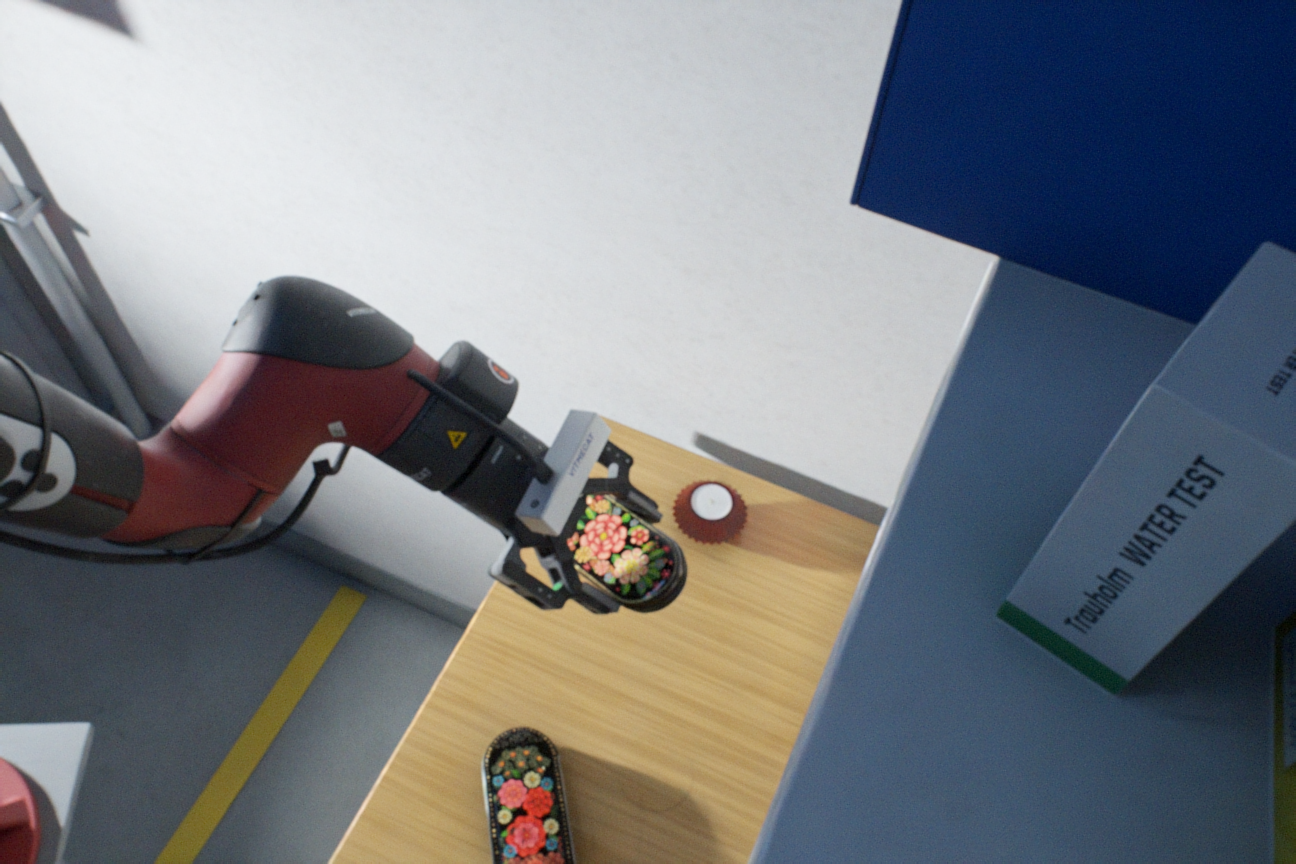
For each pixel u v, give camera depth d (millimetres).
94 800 1941
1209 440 239
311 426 827
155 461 778
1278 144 328
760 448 1272
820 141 912
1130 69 329
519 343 1312
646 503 966
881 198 402
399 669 2066
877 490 1241
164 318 1641
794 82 880
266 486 826
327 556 2108
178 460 802
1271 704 322
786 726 1102
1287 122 323
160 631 2091
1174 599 278
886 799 305
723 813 1059
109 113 1302
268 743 1992
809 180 947
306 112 1154
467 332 1340
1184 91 328
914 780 308
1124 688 323
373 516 1885
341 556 2078
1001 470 357
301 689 2041
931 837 301
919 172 387
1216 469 243
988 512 349
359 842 1038
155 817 1929
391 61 1047
